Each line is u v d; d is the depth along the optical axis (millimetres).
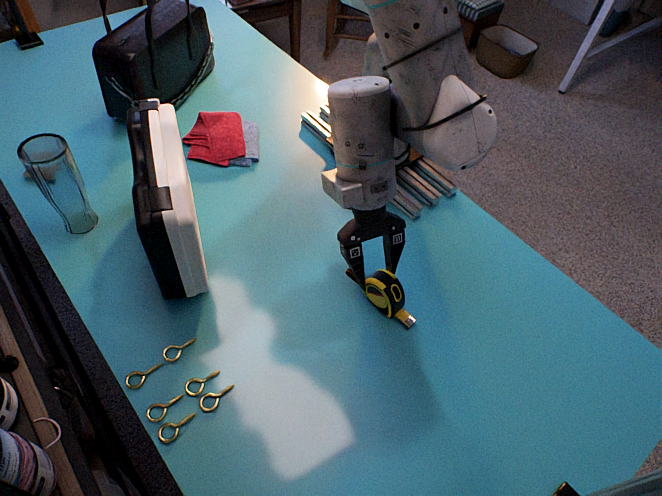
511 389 840
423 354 867
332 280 949
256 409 783
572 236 2071
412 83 600
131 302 883
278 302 909
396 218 835
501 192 2209
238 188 1080
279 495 709
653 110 2716
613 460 780
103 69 1070
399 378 836
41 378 872
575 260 1992
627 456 786
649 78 2925
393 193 782
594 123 2589
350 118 699
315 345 861
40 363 891
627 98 2766
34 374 875
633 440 803
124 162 1100
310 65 2708
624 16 3085
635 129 2595
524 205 2163
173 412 769
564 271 1954
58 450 801
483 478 747
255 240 994
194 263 809
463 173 2260
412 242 1026
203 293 907
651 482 548
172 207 716
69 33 1402
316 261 974
